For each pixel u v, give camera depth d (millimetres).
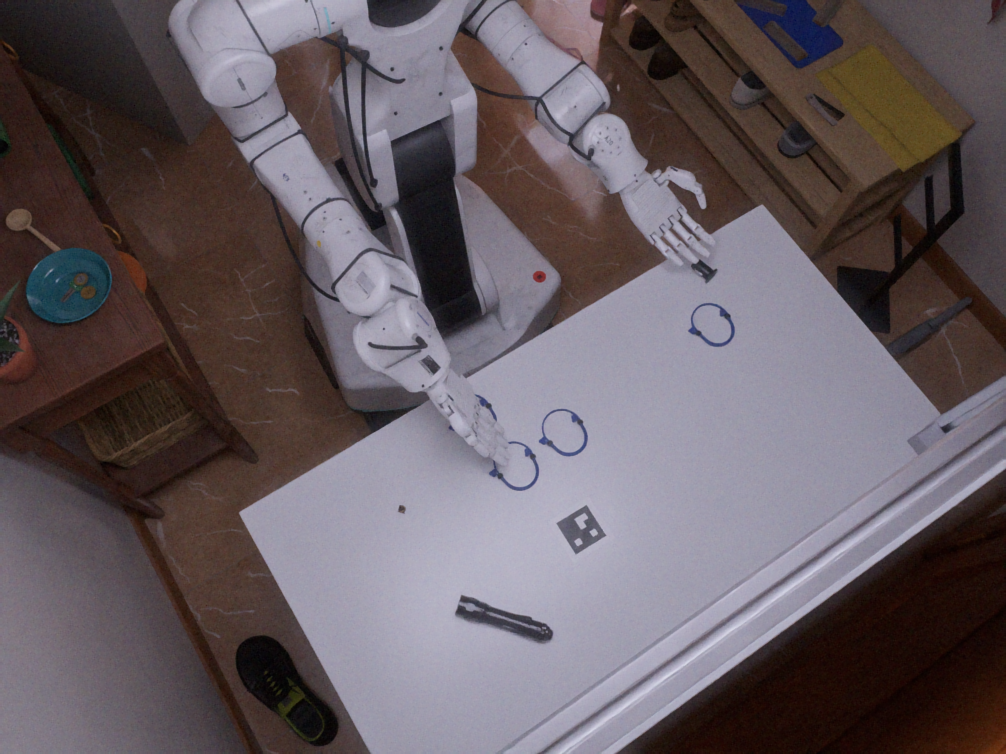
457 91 1289
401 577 1274
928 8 1983
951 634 1371
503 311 1925
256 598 2032
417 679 1225
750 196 2371
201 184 2417
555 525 1307
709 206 2441
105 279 1413
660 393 1386
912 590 1855
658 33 2497
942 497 697
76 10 2057
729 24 2085
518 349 1406
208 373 2223
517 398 1376
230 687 1963
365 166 1330
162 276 2315
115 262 1439
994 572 1569
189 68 1010
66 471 1776
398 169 1402
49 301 1400
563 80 1288
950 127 1977
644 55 2529
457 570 1280
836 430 1373
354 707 1210
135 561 1876
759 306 1446
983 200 2133
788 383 1399
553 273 1929
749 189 2376
